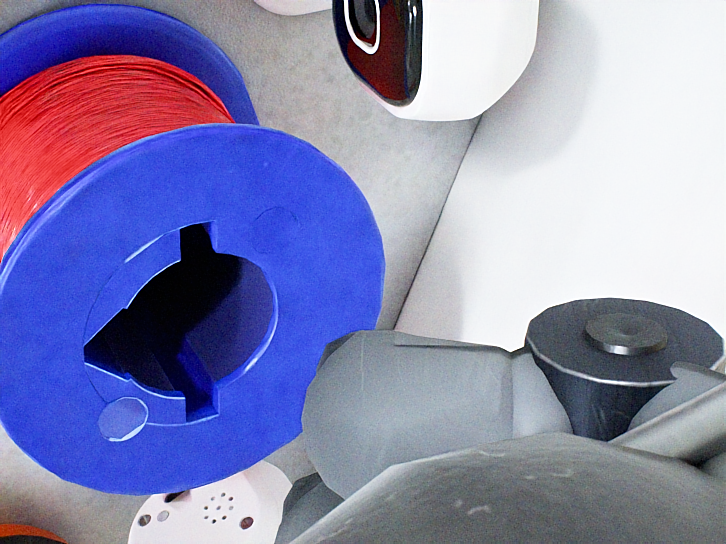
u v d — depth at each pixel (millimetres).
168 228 257
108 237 251
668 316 92
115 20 311
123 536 407
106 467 281
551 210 359
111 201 248
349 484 87
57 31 305
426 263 406
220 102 323
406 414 85
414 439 85
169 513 333
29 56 305
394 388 86
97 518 397
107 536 403
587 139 350
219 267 311
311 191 269
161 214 255
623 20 342
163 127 275
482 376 86
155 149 247
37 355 258
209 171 255
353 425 86
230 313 301
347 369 88
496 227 379
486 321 379
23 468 373
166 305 315
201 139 250
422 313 406
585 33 354
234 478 332
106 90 293
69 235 247
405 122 375
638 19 337
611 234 339
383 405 85
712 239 310
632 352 86
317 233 276
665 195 324
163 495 338
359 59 281
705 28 318
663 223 323
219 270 310
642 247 329
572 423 85
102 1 312
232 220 264
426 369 86
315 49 348
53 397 265
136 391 275
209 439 292
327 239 278
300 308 285
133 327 305
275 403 296
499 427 85
